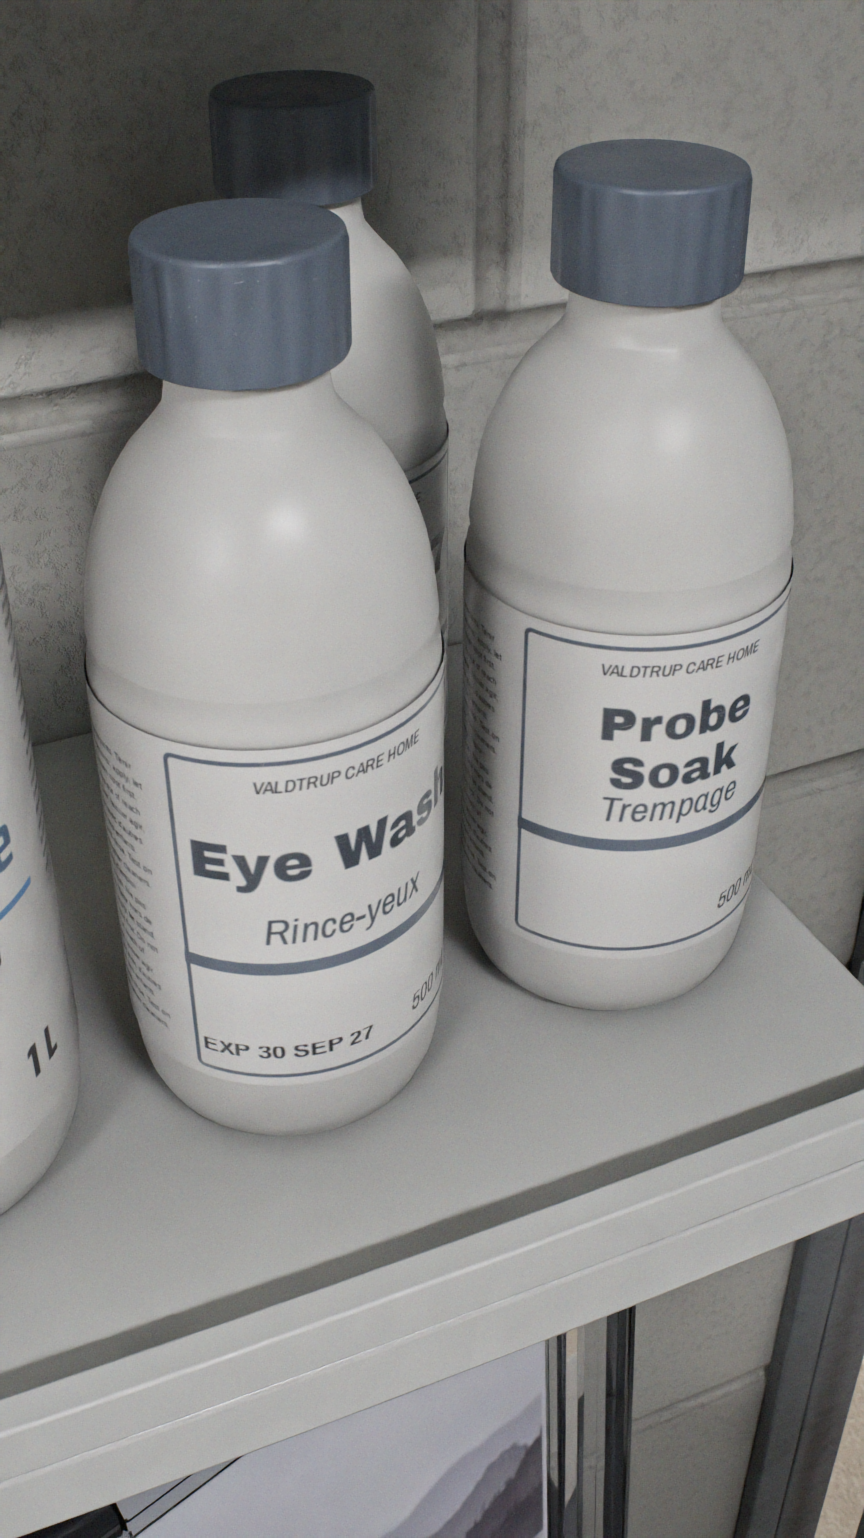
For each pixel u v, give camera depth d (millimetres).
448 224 461
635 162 312
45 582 469
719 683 341
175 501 287
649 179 302
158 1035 354
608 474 318
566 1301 338
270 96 360
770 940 416
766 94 479
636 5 448
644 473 317
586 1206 330
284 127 354
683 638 331
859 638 614
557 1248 326
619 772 349
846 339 539
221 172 368
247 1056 342
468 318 484
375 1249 340
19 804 308
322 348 281
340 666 296
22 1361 318
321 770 304
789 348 531
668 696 338
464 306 477
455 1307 323
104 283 430
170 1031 349
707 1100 372
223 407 284
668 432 316
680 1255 346
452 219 461
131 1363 301
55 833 457
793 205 503
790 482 338
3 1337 322
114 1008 400
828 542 583
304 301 273
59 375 439
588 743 346
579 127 461
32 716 490
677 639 331
